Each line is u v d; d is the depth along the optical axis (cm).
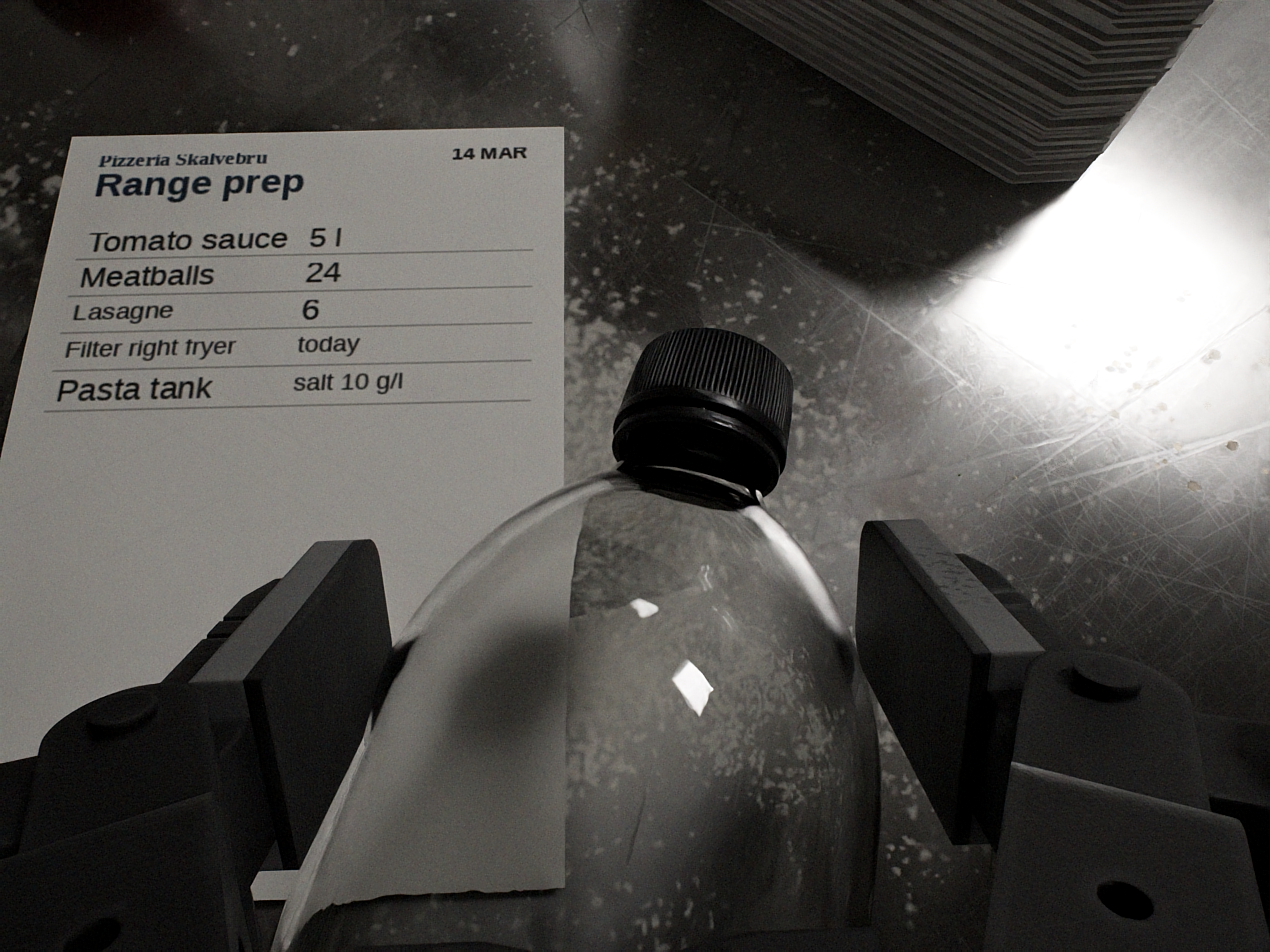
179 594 20.6
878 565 10.5
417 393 22.3
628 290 23.6
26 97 25.8
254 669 7.8
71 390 22.3
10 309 23.5
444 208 24.1
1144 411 22.3
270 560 20.9
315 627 8.9
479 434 21.9
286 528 21.1
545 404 22.2
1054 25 20.2
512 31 26.5
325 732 9.1
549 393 22.3
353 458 21.7
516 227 23.9
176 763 6.3
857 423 22.3
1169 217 24.2
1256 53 26.0
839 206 24.4
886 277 23.7
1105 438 22.1
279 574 20.8
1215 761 6.7
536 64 26.1
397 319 23.0
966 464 21.9
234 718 7.7
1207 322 23.2
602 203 24.5
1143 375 22.7
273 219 24.0
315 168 24.5
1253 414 22.3
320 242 23.7
